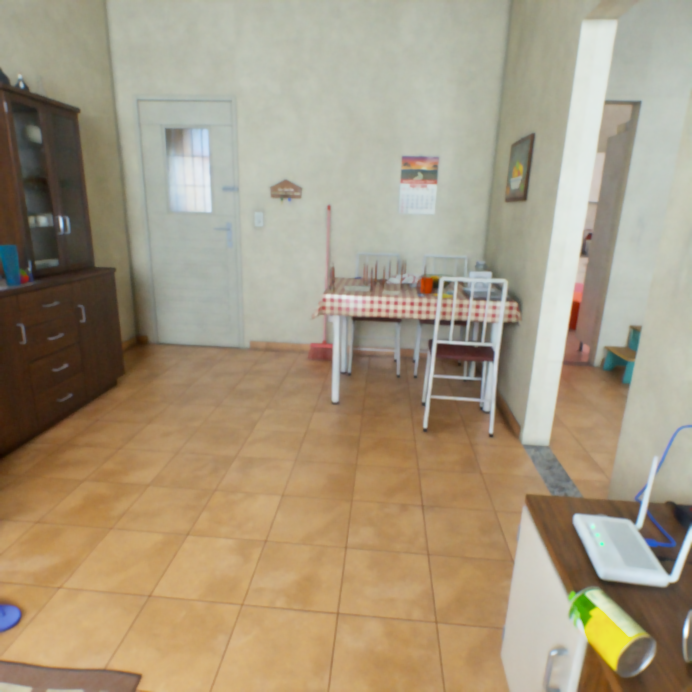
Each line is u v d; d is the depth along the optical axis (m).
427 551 1.874
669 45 3.539
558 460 2.600
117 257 4.135
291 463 2.491
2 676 1.326
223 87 3.879
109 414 3.007
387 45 3.697
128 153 4.085
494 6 3.567
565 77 2.364
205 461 2.487
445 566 1.797
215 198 4.127
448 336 4.282
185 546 1.863
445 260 3.957
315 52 3.752
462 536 1.966
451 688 1.337
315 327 4.365
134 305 4.457
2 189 2.577
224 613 1.562
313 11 3.677
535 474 2.453
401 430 2.902
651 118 3.679
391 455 2.602
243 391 3.444
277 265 4.239
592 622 0.762
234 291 4.339
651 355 1.492
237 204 4.118
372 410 3.181
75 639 1.454
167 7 3.755
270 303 4.340
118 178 4.090
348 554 1.845
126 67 3.900
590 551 0.975
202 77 3.872
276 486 2.282
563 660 0.915
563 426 3.021
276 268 4.247
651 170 3.777
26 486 2.225
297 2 3.669
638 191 3.826
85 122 3.612
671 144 3.715
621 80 3.627
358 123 3.866
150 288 4.392
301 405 3.229
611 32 2.183
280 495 2.211
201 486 2.264
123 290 4.257
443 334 4.281
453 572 1.768
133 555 1.808
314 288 4.267
